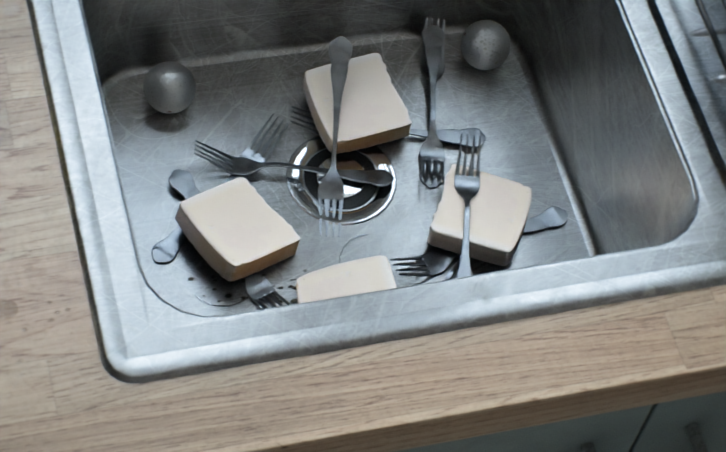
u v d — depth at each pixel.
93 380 1.245
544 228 1.570
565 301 1.318
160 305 1.279
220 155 1.560
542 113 1.637
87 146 1.342
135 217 1.531
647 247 1.356
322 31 1.638
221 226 1.498
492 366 1.287
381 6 1.632
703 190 1.386
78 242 1.298
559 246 1.566
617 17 1.481
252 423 1.242
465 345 1.293
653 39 1.459
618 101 1.496
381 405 1.260
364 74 1.598
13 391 1.233
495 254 1.525
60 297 1.276
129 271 1.290
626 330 1.316
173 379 1.252
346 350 1.280
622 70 1.483
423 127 1.615
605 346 1.306
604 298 1.324
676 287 1.336
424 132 1.604
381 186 1.566
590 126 1.552
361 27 1.647
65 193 1.321
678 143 1.409
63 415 1.228
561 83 1.599
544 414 1.299
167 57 1.612
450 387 1.274
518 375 1.286
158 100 1.563
